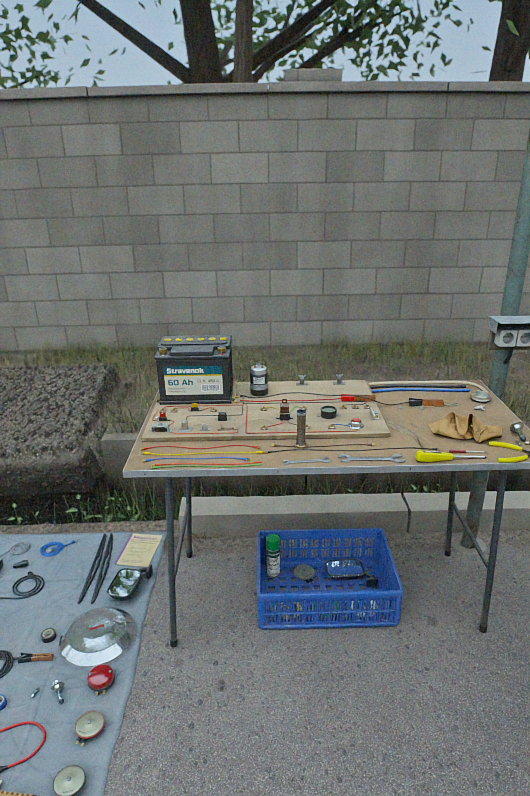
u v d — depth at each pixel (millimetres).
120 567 2150
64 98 3435
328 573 2030
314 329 4114
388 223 3794
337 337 4143
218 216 3760
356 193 3707
